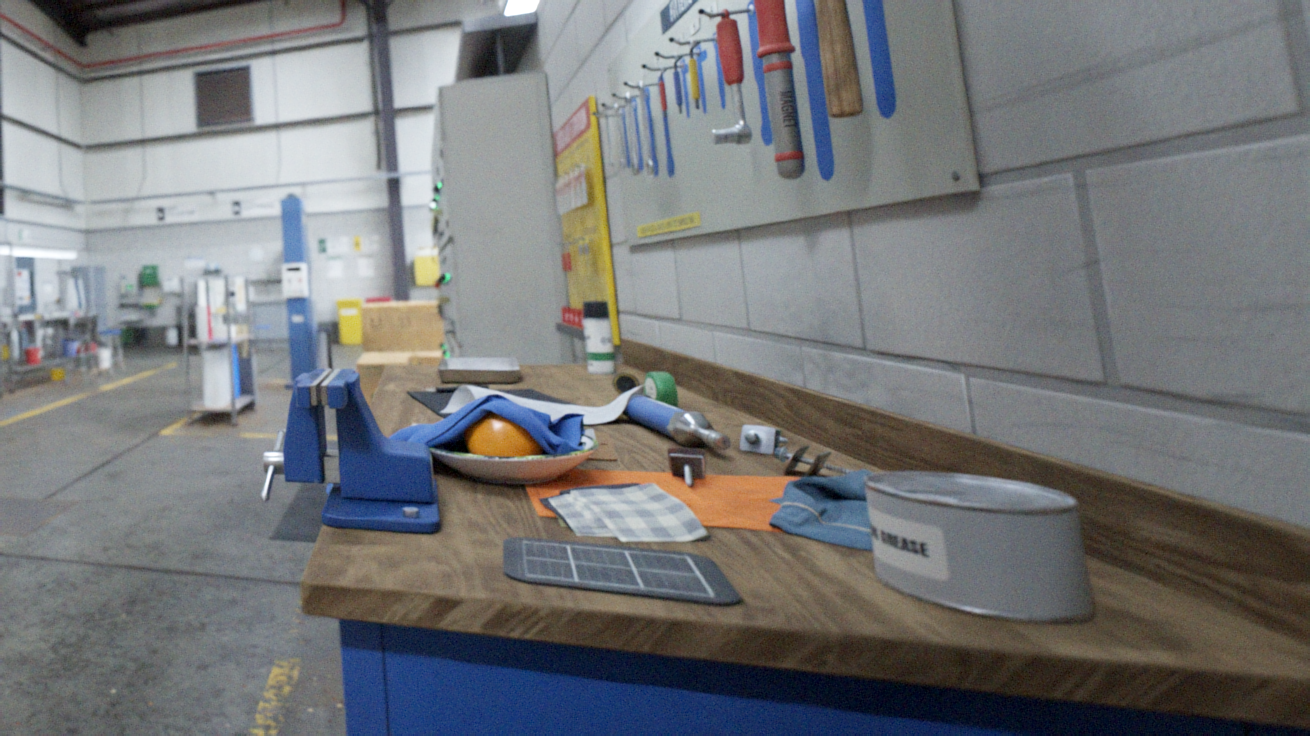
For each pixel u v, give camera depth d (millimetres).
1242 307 577
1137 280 660
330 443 5657
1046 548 585
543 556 756
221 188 16373
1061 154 726
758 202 1344
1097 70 682
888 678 568
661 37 1776
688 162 1667
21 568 3340
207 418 7005
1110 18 665
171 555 3423
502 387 1938
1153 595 621
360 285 15172
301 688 2248
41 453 5762
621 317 2373
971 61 831
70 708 2193
